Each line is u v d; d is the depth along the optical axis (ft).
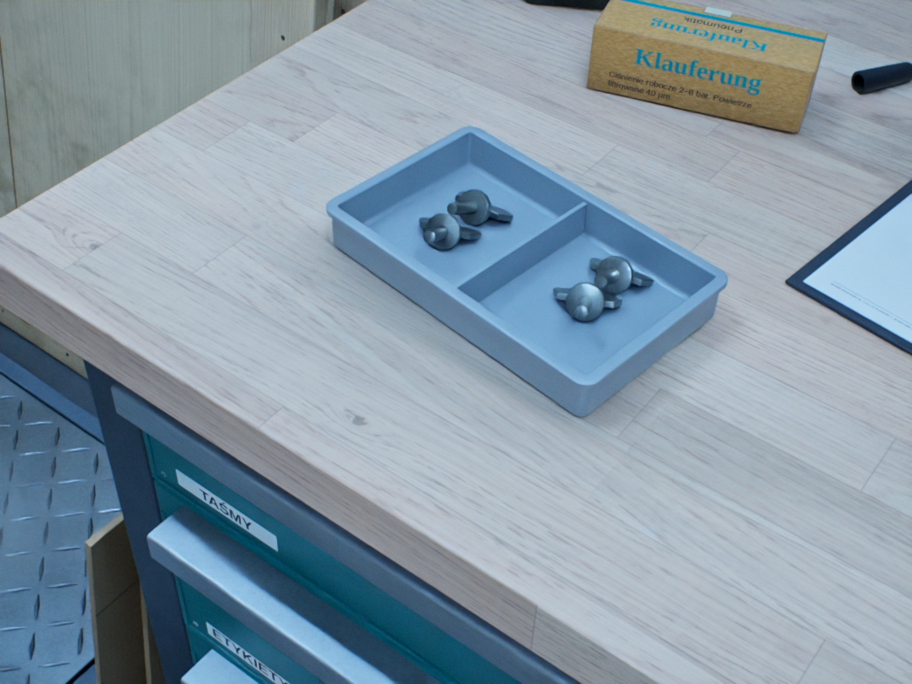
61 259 2.381
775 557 1.919
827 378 2.206
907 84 2.921
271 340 2.236
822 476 2.041
